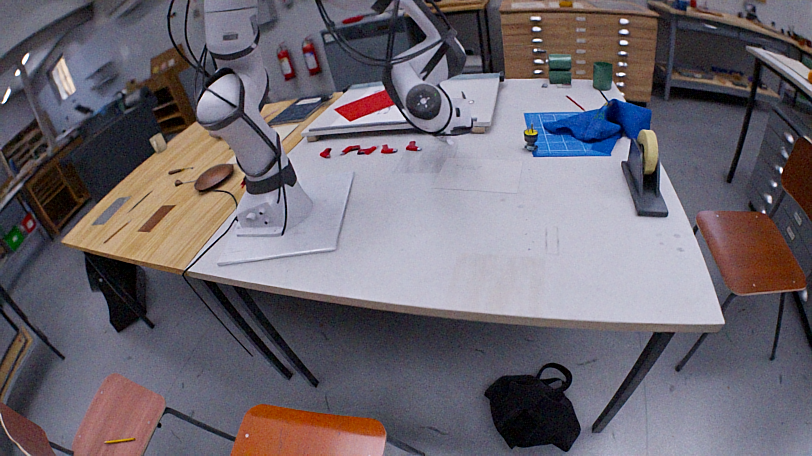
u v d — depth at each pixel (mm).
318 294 684
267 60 4178
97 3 3818
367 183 953
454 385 1230
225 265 800
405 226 786
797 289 681
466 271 656
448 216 786
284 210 821
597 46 2397
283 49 4022
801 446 580
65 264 2532
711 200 1654
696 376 1003
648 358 636
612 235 650
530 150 930
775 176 1195
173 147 1700
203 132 1746
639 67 2381
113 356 1559
